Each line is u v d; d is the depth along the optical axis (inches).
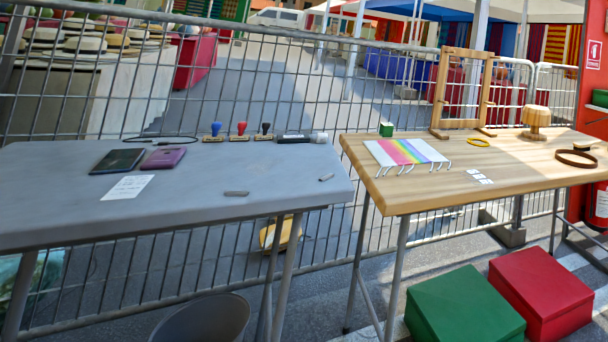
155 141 39.25
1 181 27.14
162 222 26.19
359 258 49.02
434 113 60.48
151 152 36.23
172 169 33.13
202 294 44.87
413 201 34.03
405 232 37.85
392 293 37.13
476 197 38.42
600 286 66.02
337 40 54.93
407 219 38.01
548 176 46.13
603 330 55.13
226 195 29.77
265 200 30.15
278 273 50.18
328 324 49.01
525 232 77.01
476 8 92.59
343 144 49.20
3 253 22.80
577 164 51.94
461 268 58.39
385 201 32.83
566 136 72.21
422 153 48.05
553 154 57.15
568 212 80.44
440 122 61.16
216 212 28.10
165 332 35.96
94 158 33.12
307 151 42.81
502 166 47.54
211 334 39.29
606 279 68.46
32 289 41.11
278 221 44.42
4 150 32.19
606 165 55.12
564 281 58.81
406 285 58.95
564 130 78.14
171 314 36.68
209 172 33.59
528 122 65.42
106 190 27.96
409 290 51.57
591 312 56.52
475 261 68.29
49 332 37.27
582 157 57.82
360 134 53.06
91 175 29.94
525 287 55.89
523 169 47.53
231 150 39.76
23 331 36.55
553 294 55.16
